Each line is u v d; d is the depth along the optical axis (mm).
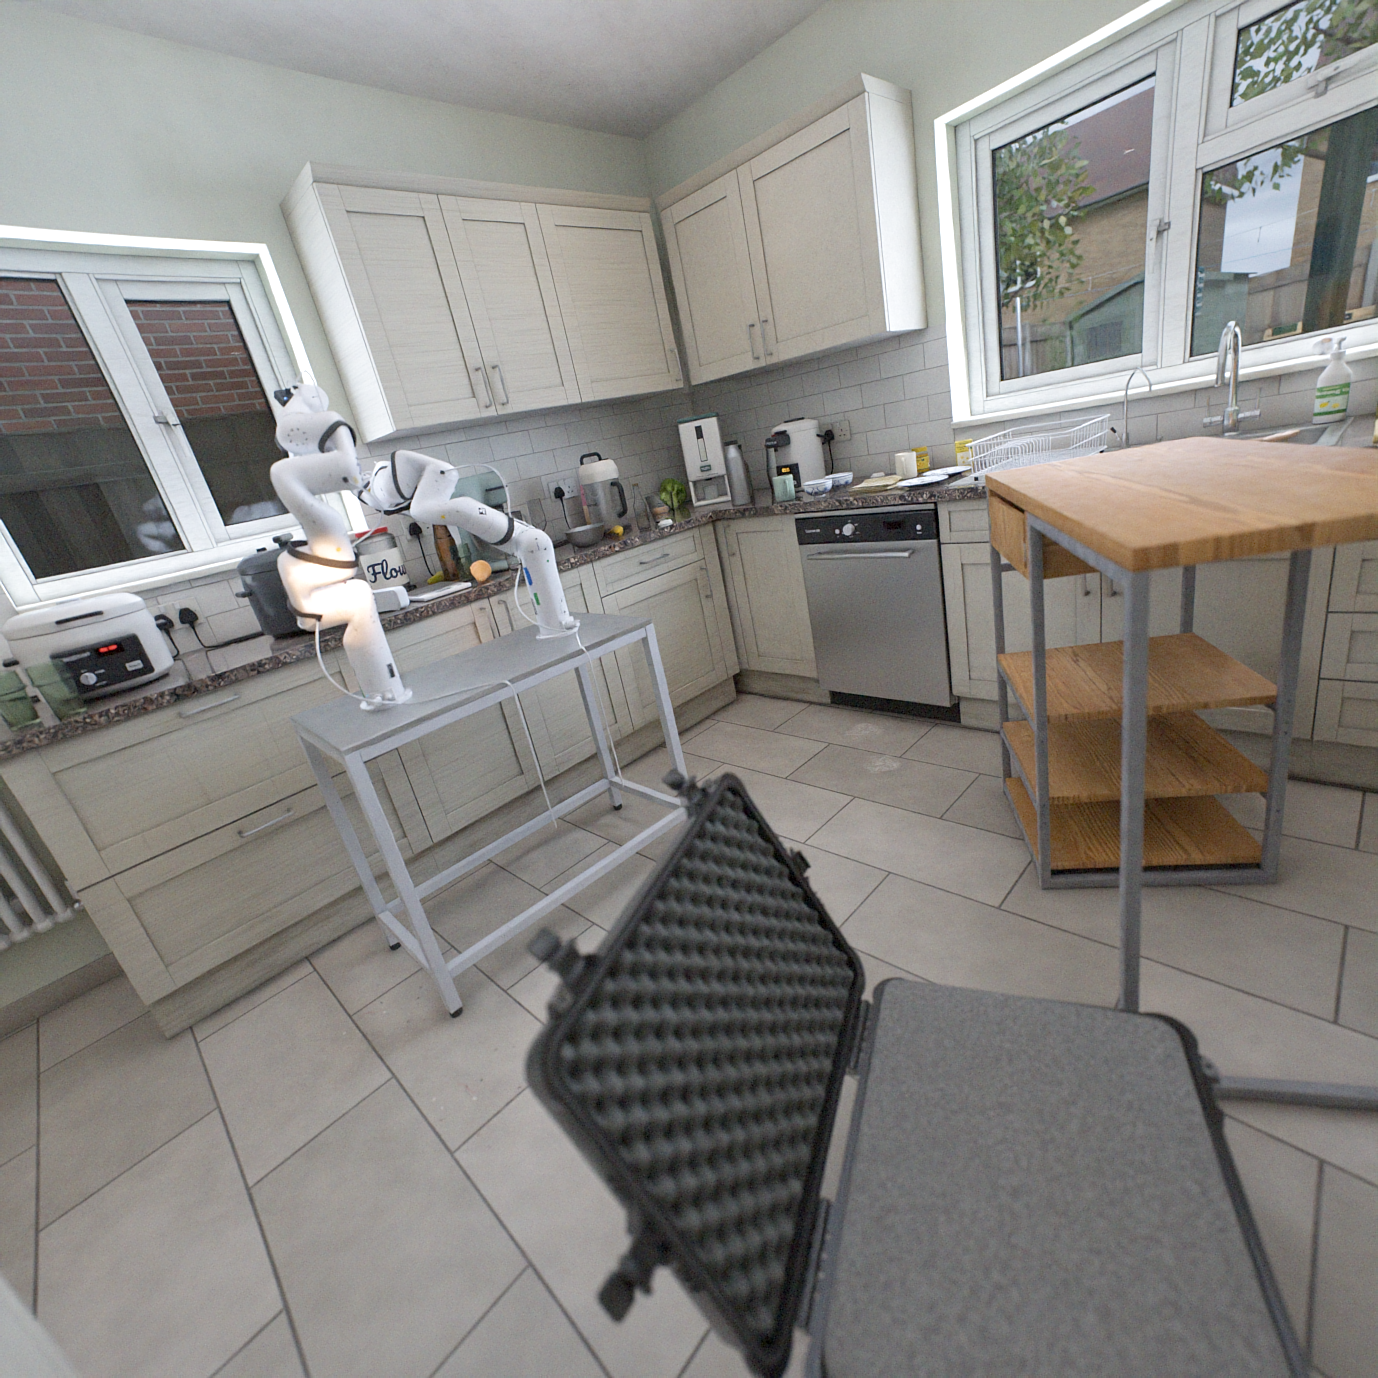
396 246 2232
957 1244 786
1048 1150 861
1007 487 1572
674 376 3116
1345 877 1561
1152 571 1933
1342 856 1621
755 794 2438
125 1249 1321
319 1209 1302
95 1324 1212
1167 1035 979
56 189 1915
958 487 2203
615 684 2716
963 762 2355
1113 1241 767
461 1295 1116
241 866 1864
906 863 1913
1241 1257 742
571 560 2477
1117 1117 886
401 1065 1587
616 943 795
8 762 1526
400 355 2275
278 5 1987
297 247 2282
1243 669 1579
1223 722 1944
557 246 2633
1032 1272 752
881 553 2433
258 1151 1450
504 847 2214
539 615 1979
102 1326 1206
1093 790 1624
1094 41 2106
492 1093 1464
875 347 2829
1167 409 2234
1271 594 1768
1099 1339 698
